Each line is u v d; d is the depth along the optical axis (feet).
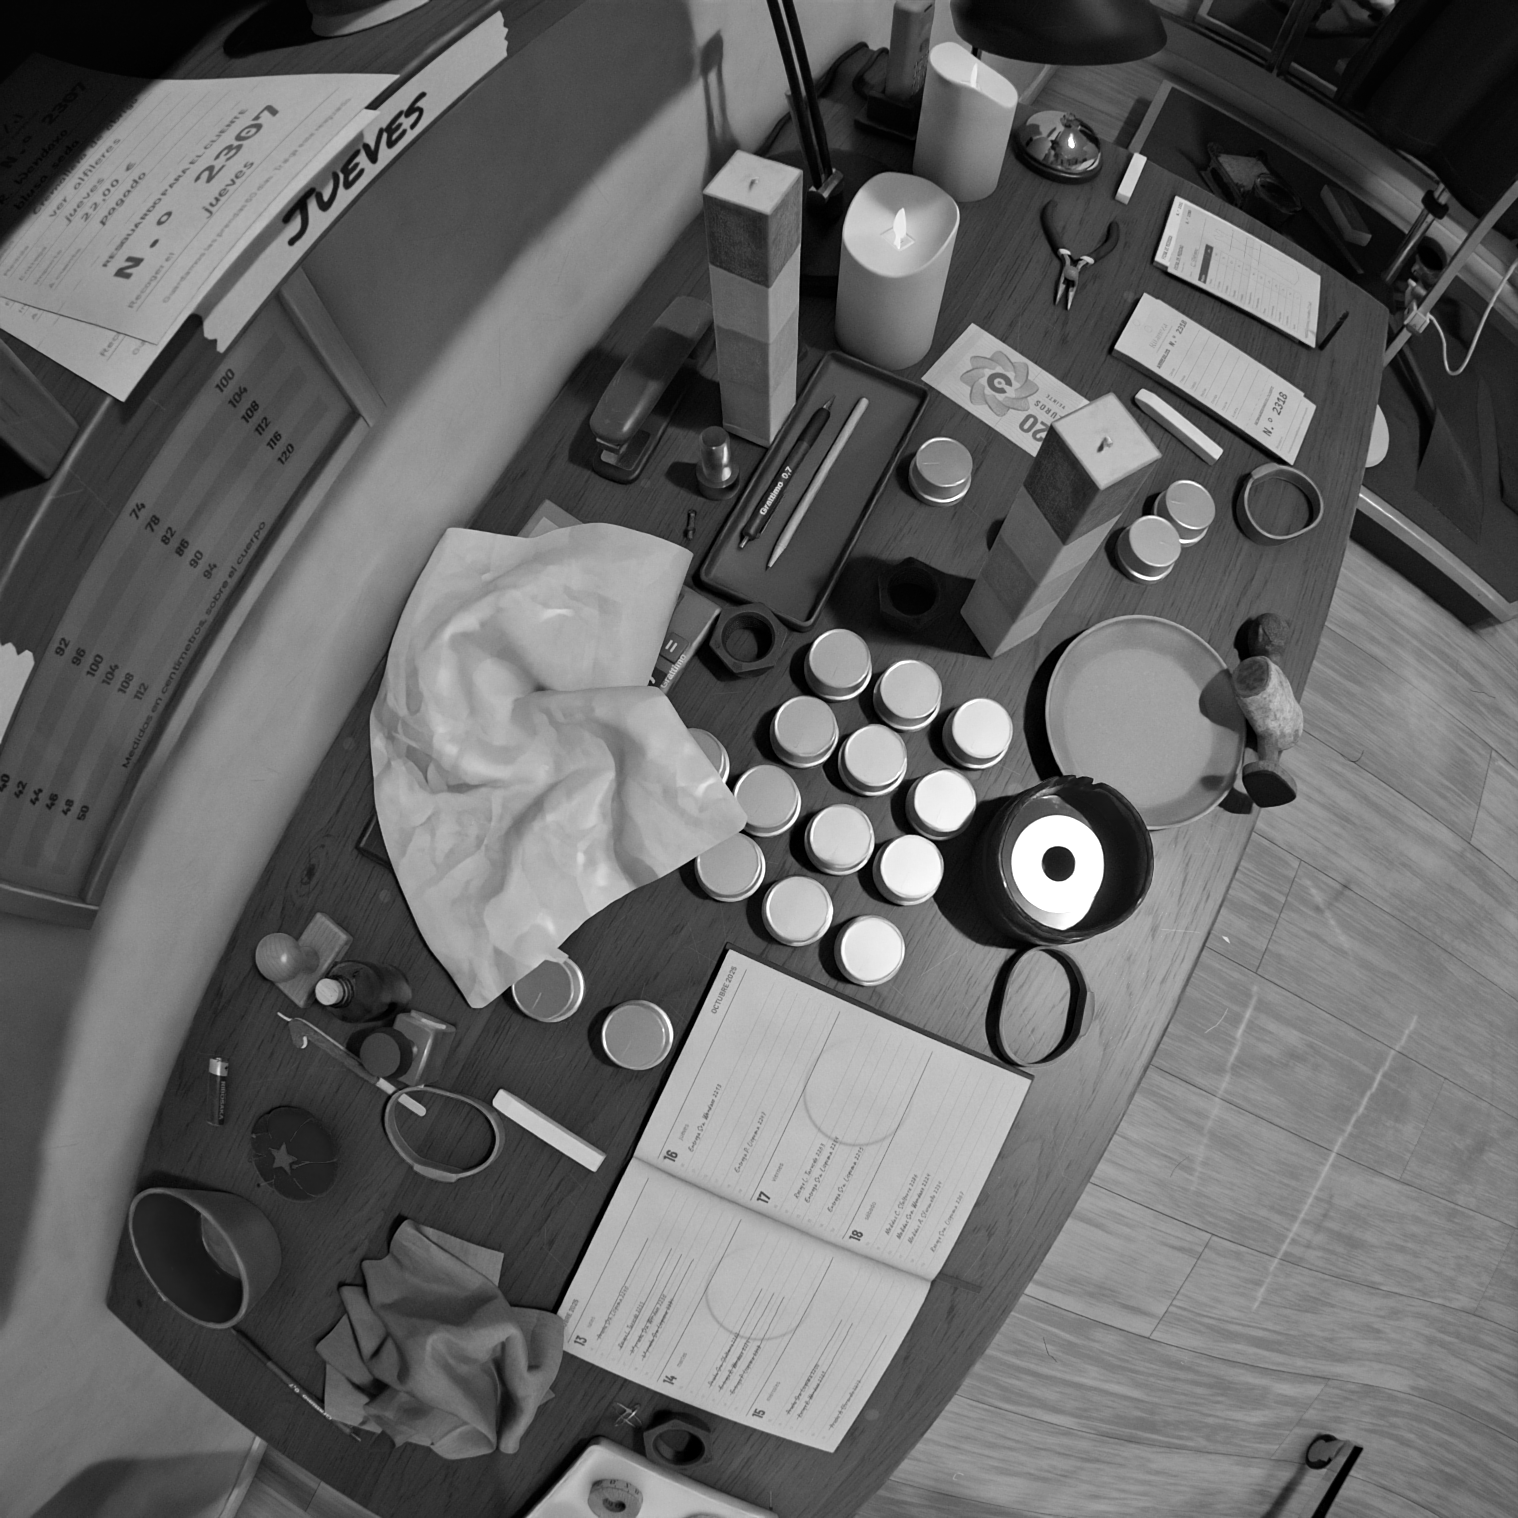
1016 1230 1.983
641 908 2.140
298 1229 1.975
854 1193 1.967
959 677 2.245
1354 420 2.407
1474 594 4.493
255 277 0.530
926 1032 2.073
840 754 2.175
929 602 2.283
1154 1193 4.291
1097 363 2.426
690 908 2.140
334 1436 1.834
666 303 2.466
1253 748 2.206
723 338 1.991
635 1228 1.952
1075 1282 4.203
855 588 2.291
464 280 1.787
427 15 0.539
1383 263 4.901
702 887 2.117
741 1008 2.054
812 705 2.134
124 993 1.764
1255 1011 4.471
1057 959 2.110
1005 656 2.255
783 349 2.035
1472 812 4.663
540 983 2.013
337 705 2.186
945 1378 1.906
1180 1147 4.337
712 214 1.608
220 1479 3.339
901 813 2.181
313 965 2.035
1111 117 5.726
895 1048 2.034
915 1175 1.974
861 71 2.649
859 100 2.649
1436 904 4.559
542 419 2.396
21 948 1.350
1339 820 4.668
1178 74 5.896
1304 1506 3.464
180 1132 2.016
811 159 2.245
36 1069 1.463
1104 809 2.009
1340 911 4.567
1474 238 2.856
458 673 2.068
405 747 2.107
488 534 2.243
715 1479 1.846
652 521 2.330
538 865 2.026
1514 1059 4.333
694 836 2.009
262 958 1.873
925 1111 2.004
